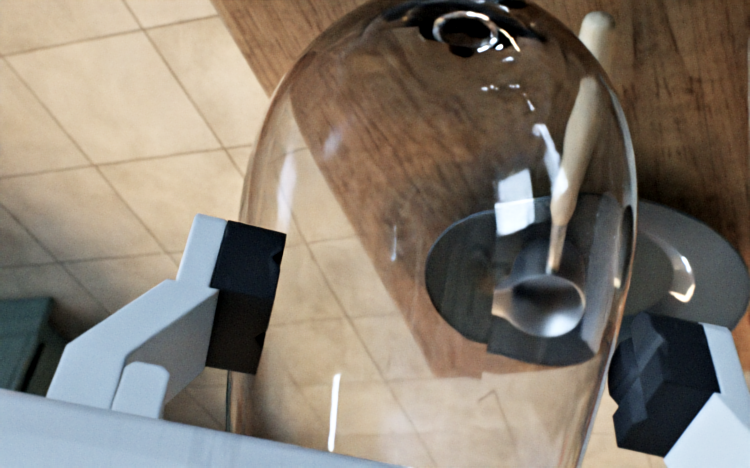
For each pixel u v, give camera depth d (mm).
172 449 111
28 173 2079
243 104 1793
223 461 111
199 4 1613
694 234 425
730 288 452
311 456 115
